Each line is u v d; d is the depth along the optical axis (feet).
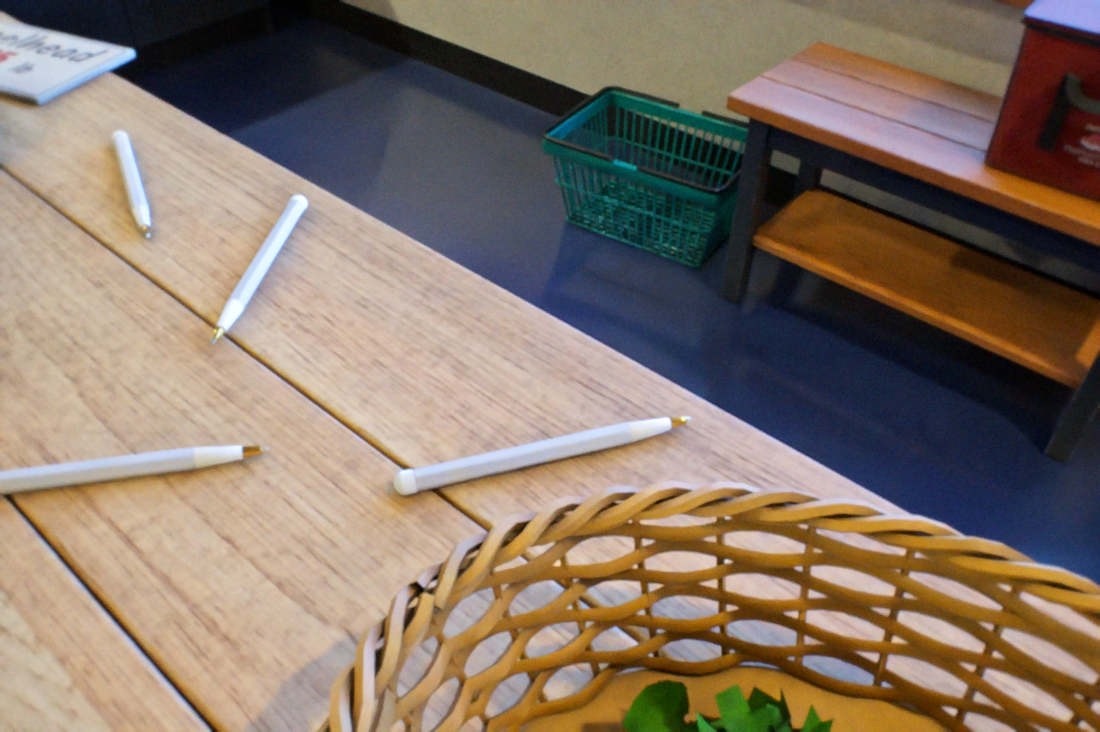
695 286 6.413
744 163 5.621
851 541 1.262
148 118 2.197
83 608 1.171
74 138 2.121
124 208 1.892
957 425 5.401
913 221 6.478
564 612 1.048
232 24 9.531
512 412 1.448
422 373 1.516
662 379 1.509
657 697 0.983
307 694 1.086
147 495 1.314
